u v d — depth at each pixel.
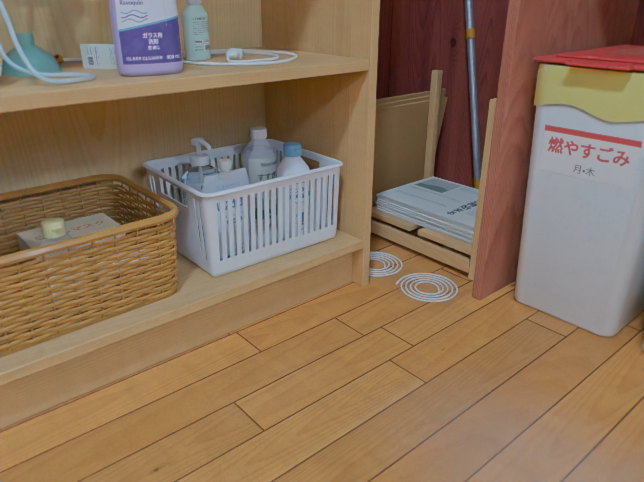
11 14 0.845
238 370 0.862
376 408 0.784
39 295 0.726
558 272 0.969
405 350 0.912
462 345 0.925
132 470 0.682
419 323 0.985
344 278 1.109
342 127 1.028
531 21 0.881
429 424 0.756
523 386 0.829
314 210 1.113
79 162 0.979
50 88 0.646
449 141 1.541
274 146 1.171
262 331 0.961
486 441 0.728
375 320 0.994
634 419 0.766
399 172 1.442
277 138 1.192
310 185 0.986
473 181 1.516
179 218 0.957
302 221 1.047
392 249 1.268
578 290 0.951
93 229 0.912
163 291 0.854
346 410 0.780
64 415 0.769
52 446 0.717
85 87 0.655
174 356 0.895
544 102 0.895
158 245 0.816
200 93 1.089
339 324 0.982
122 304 0.816
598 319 0.939
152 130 1.049
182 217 0.946
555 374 0.856
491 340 0.938
